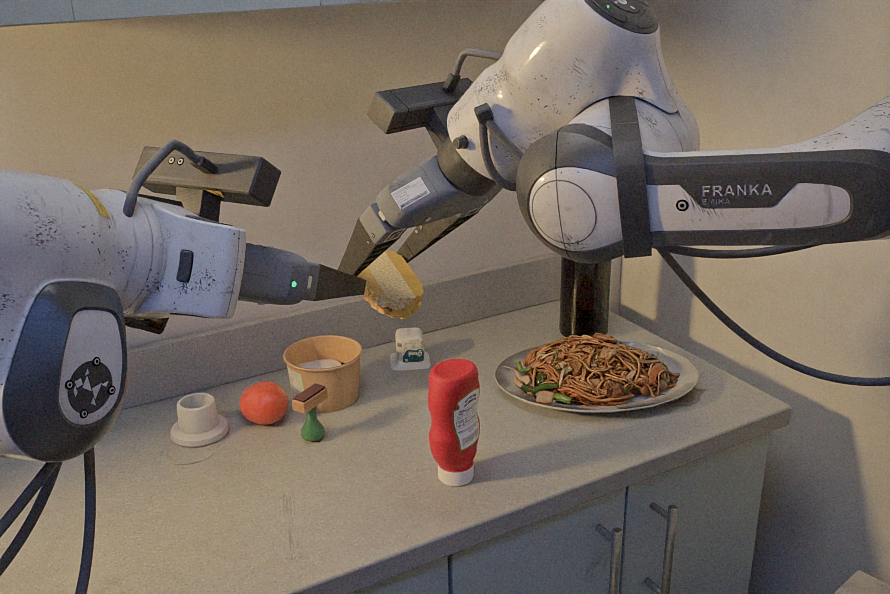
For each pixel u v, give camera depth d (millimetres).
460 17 1368
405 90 786
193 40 1185
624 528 1197
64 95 1130
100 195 580
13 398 505
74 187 555
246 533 1014
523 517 1056
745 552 1356
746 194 563
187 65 1192
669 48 1476
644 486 1184
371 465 1138
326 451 1171
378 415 1256
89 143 1163
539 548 1121
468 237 1509
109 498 1084
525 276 1575
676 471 1208
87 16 861
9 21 830
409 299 860
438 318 1511
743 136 1375
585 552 1168
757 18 1306
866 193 536
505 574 1106
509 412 1255
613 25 630
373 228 798
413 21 1331
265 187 647
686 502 1241
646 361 1301
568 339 1379
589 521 1152
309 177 1331
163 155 610
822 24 1213
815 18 1221
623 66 654
